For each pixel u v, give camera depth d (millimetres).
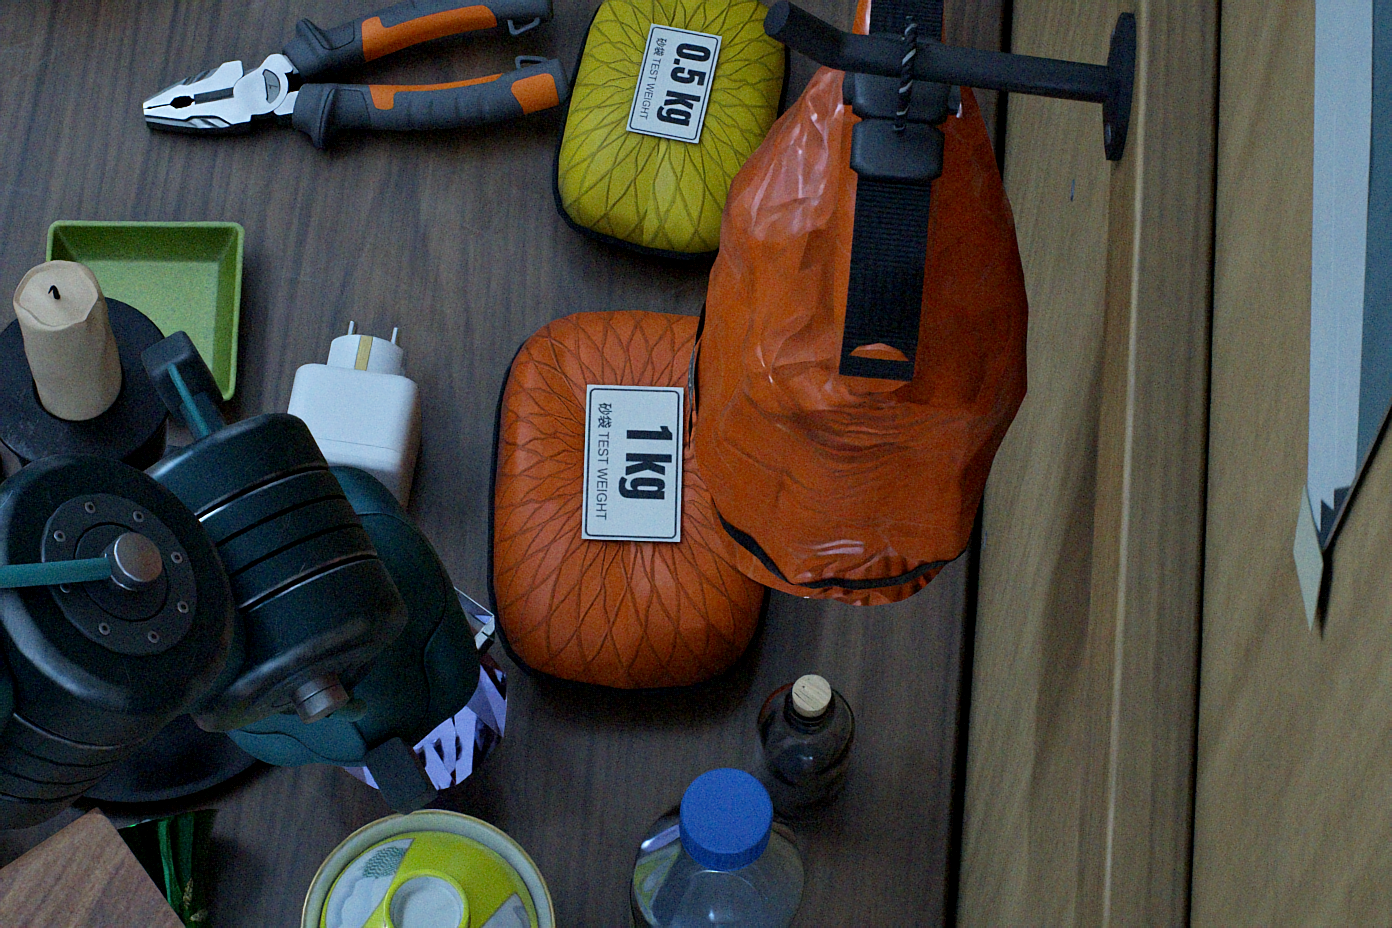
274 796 1556
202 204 1674
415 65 1708
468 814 1555
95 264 1653
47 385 1346
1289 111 798
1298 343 756
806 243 1042
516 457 1571
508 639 1560
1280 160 806
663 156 1640
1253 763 762
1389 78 661
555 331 1595
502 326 1653
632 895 1458
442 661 1253
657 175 1637
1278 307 789
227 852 1545
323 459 1125
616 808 1559
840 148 1038
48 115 1691
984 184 1053
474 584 1600
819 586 1138
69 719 1019
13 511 1021
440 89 1674
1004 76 952
